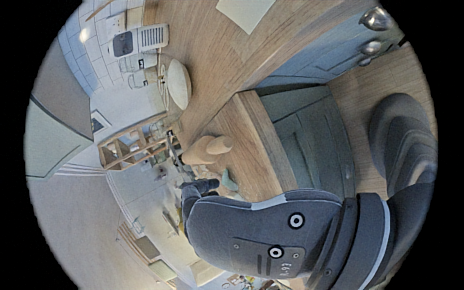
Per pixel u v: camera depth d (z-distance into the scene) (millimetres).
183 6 142
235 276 2566
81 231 451
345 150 529
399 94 183
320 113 383
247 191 253
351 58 216
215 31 130
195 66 211
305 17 51
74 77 206
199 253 72
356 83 468
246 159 207
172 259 2045
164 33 232
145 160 2238
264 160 172
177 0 142
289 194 58
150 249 1280
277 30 76
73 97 228
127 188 2016
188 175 784
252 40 101
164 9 204
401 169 156
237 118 181
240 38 110
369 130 502
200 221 68
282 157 176
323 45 124
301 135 283
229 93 171
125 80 561
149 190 2246
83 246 338
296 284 232
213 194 163
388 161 272
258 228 52
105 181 1656
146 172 2290
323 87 504
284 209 51
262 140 164
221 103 197
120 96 653
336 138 438
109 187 1724
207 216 67
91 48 186
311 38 75
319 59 185
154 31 209
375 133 388
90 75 306
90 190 1041
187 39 190
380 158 376
